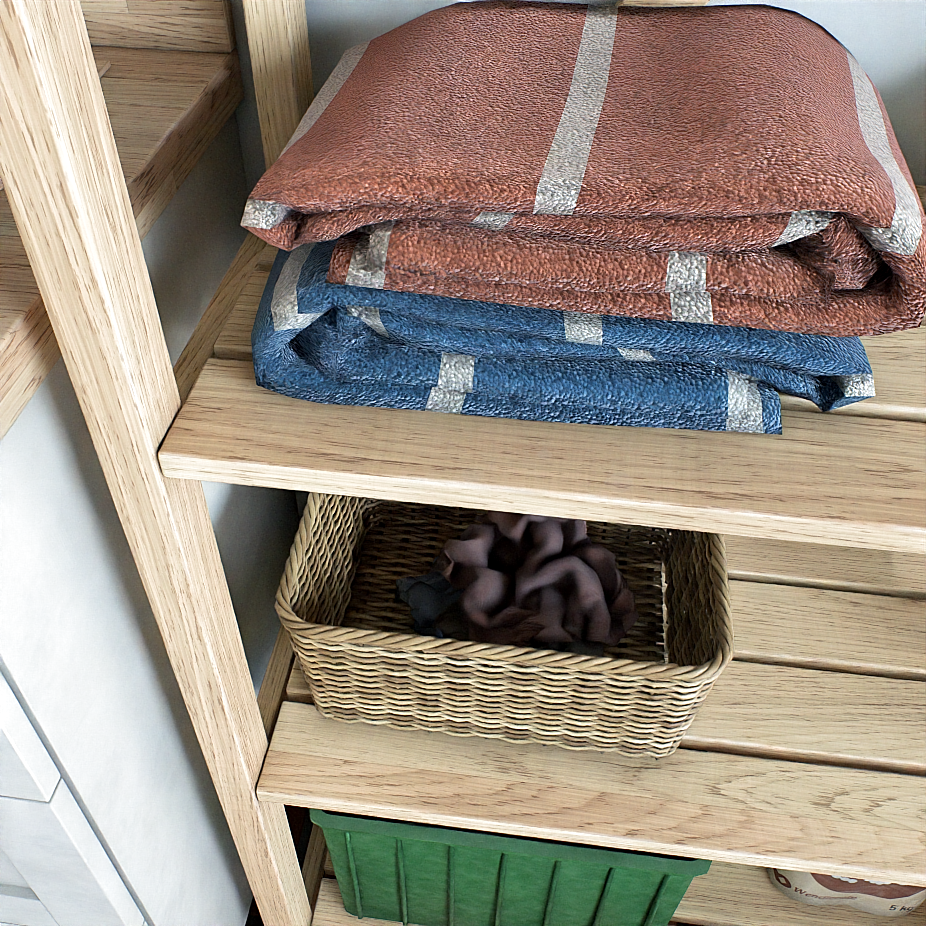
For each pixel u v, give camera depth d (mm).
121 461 484
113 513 602
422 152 440
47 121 357
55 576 536
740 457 480
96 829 628
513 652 644
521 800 724
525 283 439
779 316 437
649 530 886
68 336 430
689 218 424
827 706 786
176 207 654
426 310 462
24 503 496
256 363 491
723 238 424
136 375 450
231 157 751
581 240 440
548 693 680
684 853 707
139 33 698
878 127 495
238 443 484
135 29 696
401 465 473
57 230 391
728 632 658
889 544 455
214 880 891
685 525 464
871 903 1000
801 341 466
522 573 752
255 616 943
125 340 435
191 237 685
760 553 906
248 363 531
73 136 371
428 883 913
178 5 680
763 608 859
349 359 498
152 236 620
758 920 1007
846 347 475
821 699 791
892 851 698
